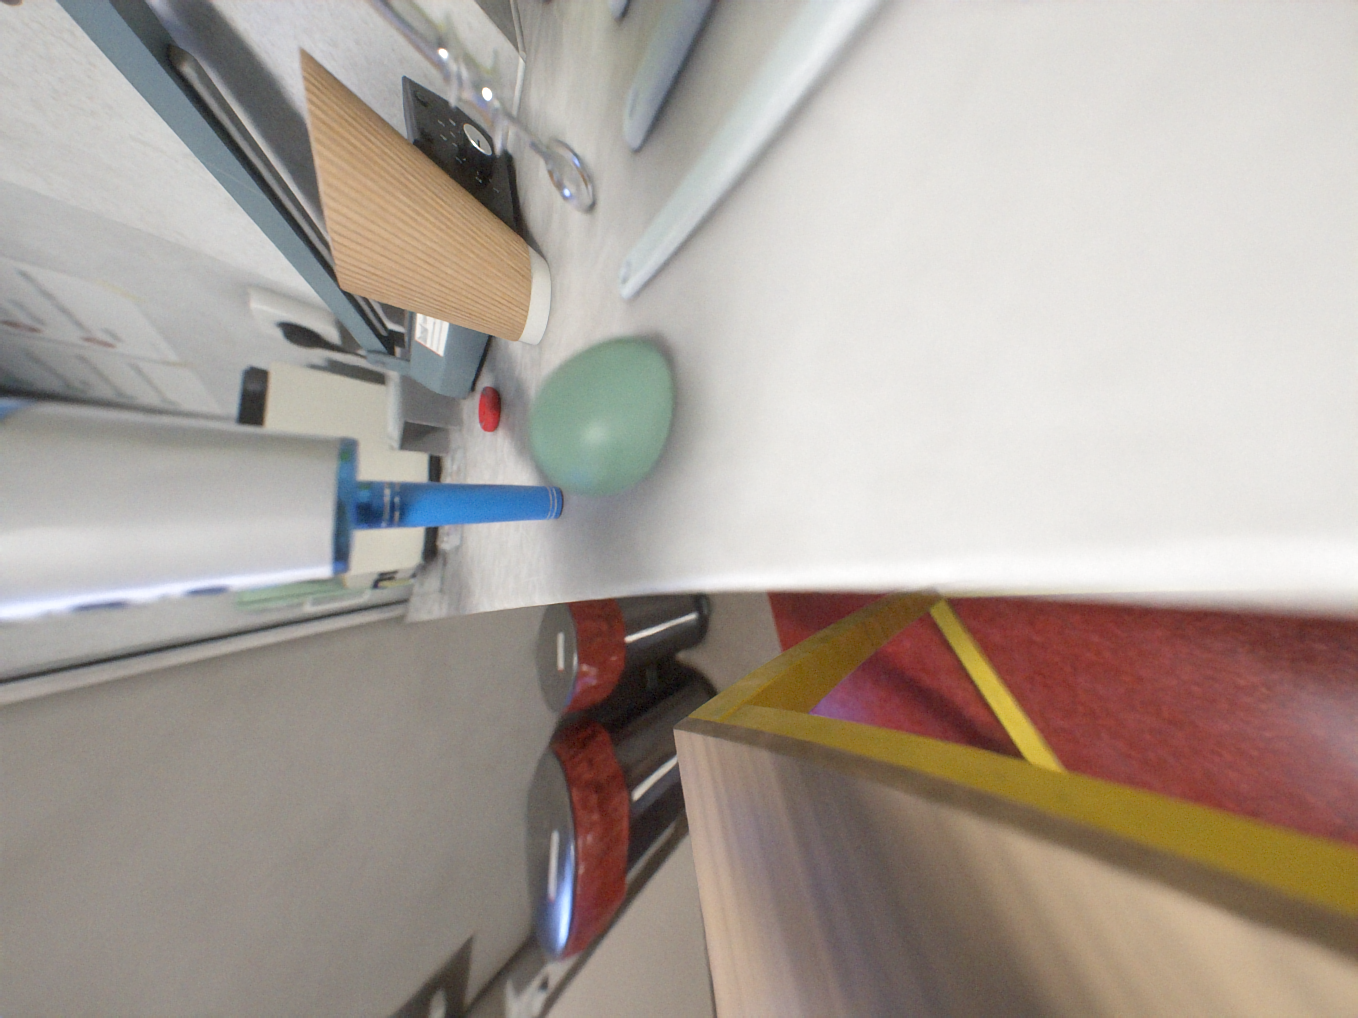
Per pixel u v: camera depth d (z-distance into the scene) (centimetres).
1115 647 70.0
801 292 10.4
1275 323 5.7
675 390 14.8
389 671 103.5
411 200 21.6
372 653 102.5
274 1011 87.8
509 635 123.0
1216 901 10.7
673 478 14.6
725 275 12.9
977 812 13.1
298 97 32.6
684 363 14.4
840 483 9.0
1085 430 6.4
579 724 110.7
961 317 7.6
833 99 10.3
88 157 36.9
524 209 32.8
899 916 14.8
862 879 15.6
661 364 11.8
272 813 90.0
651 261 15.6
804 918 17.4
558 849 91.6
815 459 9.6
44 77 33.1
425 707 106.2
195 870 84.8
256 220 33.8
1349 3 5.9
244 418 64.9
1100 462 6.3
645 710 119.5
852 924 16.0
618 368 11.0
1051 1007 12.5
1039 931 12.4
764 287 11.4
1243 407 5.7
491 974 106.5
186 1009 83.2
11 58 32.5
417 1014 98.3
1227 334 5.9
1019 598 76.7
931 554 7.6
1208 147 6.2
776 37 12.0
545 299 27.6
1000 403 7.1
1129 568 6.2
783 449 10.3
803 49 10.2
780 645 114.5
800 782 17.4
